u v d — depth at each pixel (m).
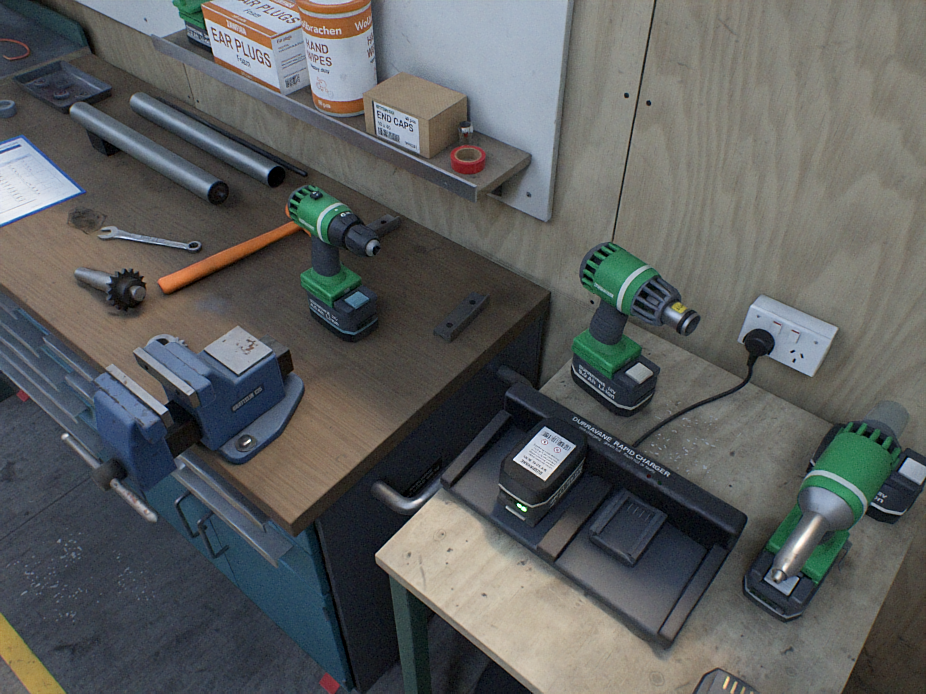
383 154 1.260
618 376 1.120
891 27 0.834
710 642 0.918
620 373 1.124
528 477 0.954
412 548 1.006
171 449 1.054
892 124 0.886
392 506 1.162
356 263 1.425
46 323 1.332
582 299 1.388
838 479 0.804
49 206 1.552
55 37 2.114
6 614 1.889
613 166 1.176
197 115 1.816
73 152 1.700
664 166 1.116
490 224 1.439
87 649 1.826
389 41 1.317
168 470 1.047
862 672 1.461
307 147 1.699
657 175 1.132
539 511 0.970
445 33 1.224
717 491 1.067
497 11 1.134
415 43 1.279
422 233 1.489
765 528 1.026
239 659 1.804
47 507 2.101
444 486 1.057
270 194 1.585
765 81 0.953
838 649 0.913
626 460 1.001
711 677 0.846
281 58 1.342
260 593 1.594
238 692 1.752
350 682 1.540
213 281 1.390
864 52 0.864
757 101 0.973
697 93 1.020
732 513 0.944
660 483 0.974
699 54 0.988
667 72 1.031
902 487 0.978
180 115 1.719
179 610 1.890
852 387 1.118
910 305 0.993
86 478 2.167
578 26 1.081
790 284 1.089
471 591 0.964
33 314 1.360
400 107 1.213
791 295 1.098
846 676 0.891
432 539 1.016
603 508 1.025
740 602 0.953
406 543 1.012
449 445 1.341
